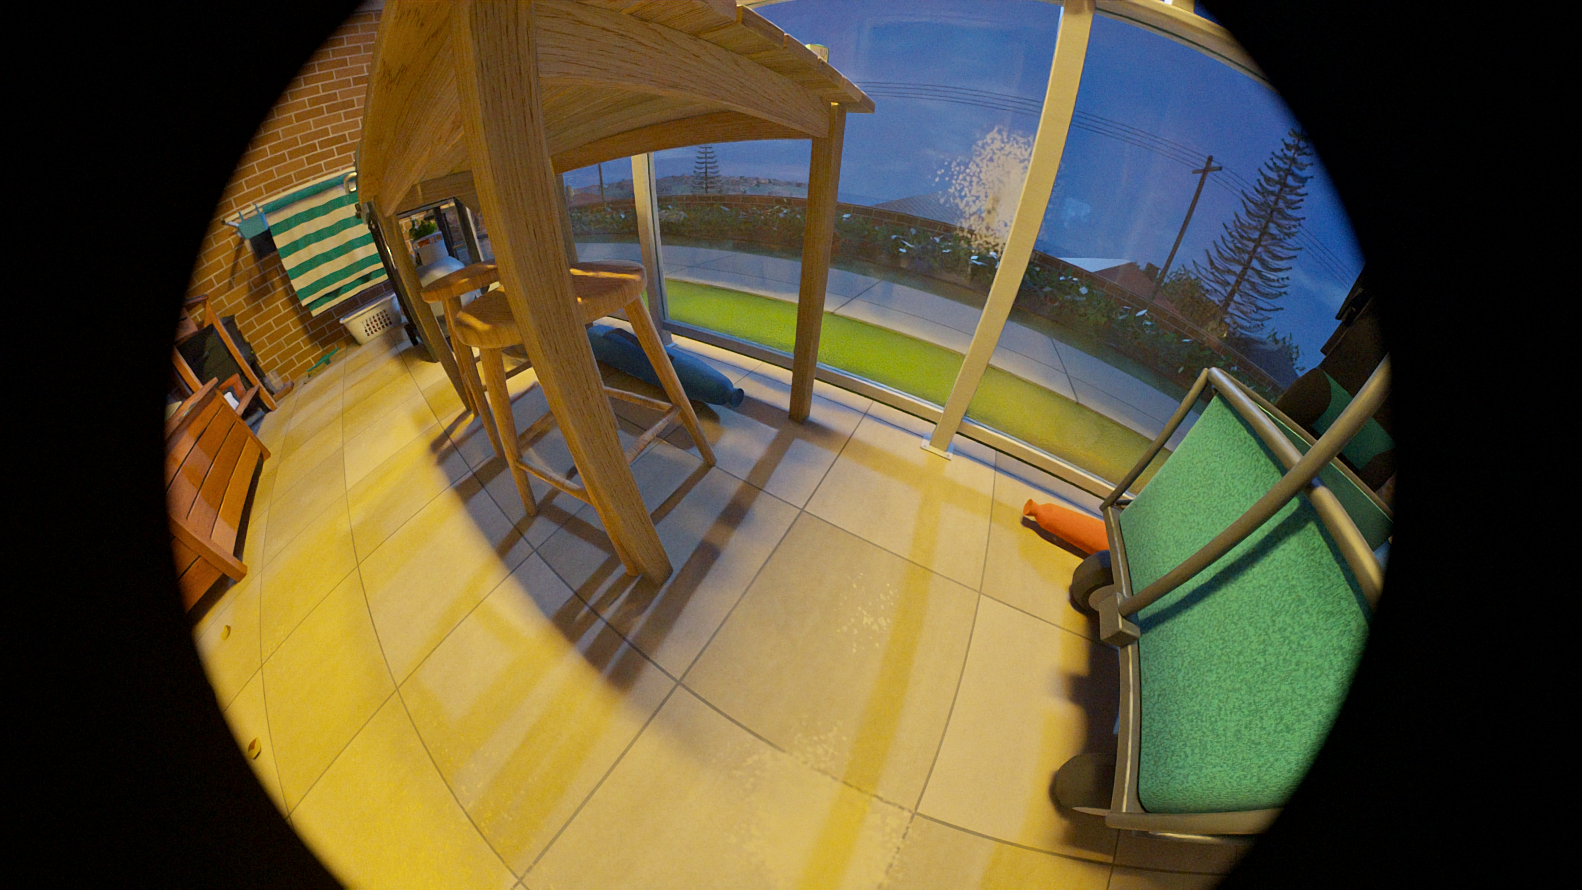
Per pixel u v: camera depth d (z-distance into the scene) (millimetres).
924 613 527
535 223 170
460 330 288
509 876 175
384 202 355
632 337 880
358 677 288
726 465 763
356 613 366
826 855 262
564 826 250
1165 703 181
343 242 995
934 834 272
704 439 700
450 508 598
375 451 699
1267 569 127
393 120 141
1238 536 155
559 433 811
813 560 601
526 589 500
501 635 431
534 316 204
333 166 777
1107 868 167
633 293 383
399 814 171
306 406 872
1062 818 249
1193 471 269
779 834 283
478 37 68
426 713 300
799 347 742
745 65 235
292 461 603
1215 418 243
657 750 354
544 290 202
